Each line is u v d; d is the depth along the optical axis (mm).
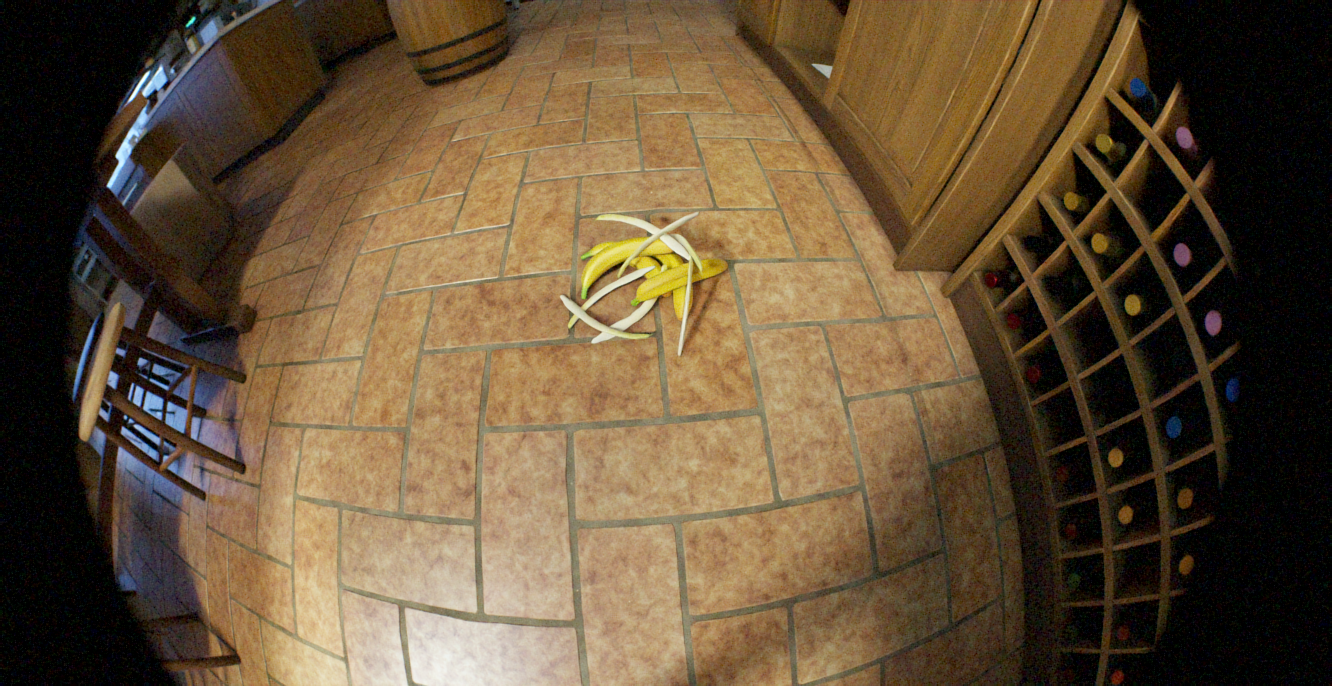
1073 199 308
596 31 1491
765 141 943
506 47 1322
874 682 360
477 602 440
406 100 1230
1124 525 214
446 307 684
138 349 318
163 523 344
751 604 446
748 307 678
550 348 640
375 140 1068
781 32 1038
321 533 459
